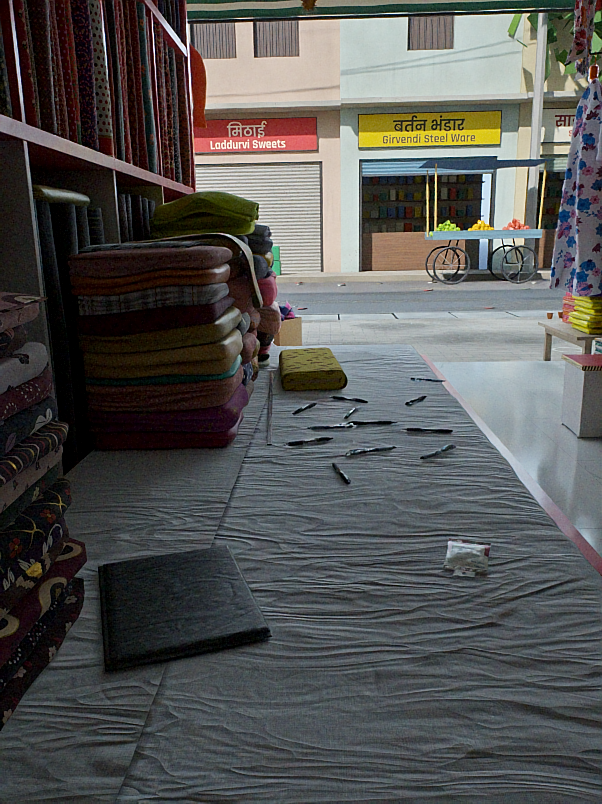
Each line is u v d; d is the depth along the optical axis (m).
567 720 0.741
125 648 0.874
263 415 2.061
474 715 0.752
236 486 1.467
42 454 0.856
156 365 1.695
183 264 1.601
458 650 0.870
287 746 0.709
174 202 2.407
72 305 1.772
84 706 0.782
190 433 1.728
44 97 1.536
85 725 0.748
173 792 0.653
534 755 0.694
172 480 1.514
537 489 1.606
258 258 2.398
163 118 2.656
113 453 1.721
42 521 0.851
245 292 2.047
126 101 2.250
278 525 1.266
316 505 1.362
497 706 0.765
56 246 1.721
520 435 2.845
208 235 2.005
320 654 0.867
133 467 1.613
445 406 2.120
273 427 1.927
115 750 0.711
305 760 0.690
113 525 1.280
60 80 1.638
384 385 2.451
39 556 0.878
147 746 0.716
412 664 0.843
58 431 0.904
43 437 0.870
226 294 1.887
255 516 1.308
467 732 0.726
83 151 1.777
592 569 1.076
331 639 0.901
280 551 1.158
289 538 1.204
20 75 1.430
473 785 0.654
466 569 1.076
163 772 0.681
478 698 0.778
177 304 1.638
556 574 1.061
